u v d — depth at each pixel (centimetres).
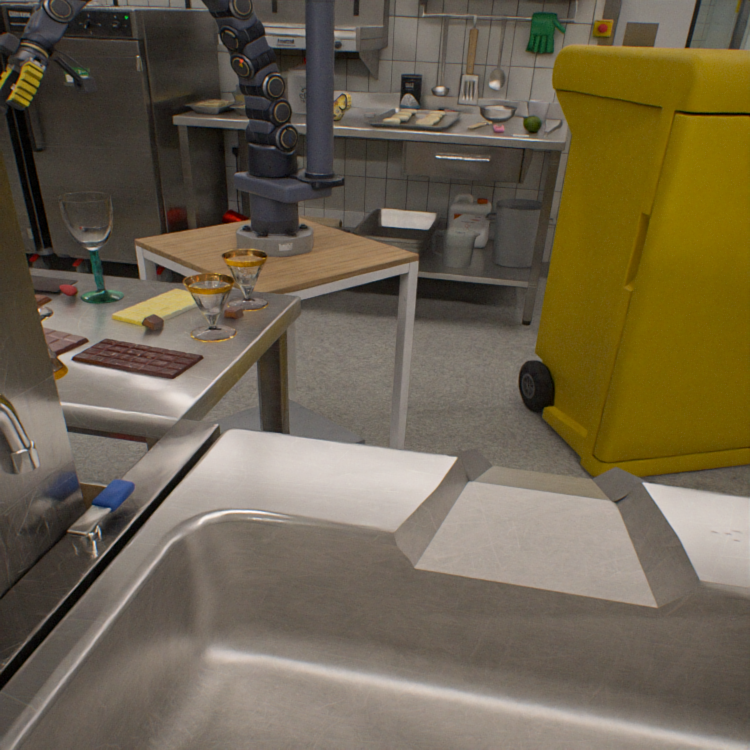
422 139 293.9
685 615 65.6
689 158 169.5
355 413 253.6
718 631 65.8
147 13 288.5
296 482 75.2
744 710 70.4
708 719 71.1
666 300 189.6
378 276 161.1
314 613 75.8
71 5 112.3
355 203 386.8
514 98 343.8
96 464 220.6
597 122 201.9
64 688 52.8
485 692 74.0
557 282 237.0
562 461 230.8
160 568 64.8
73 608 58.7
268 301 130.6
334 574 72.1
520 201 340.1
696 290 190.1
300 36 303.9
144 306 124.6
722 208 178.7
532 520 76.5
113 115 303.8
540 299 361.0
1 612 58.0
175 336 115.7
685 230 179.6
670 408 210.3
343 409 255.8
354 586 72.4
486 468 86.0
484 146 292.0
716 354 203.4
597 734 70.8
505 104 343.2
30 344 58.0
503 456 232.2
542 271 385.9
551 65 333.3
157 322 116.7
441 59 341.2
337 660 76.8
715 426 218.4
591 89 200.1
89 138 311.4
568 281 230.1
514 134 295.0
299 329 317.5
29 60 108.4
